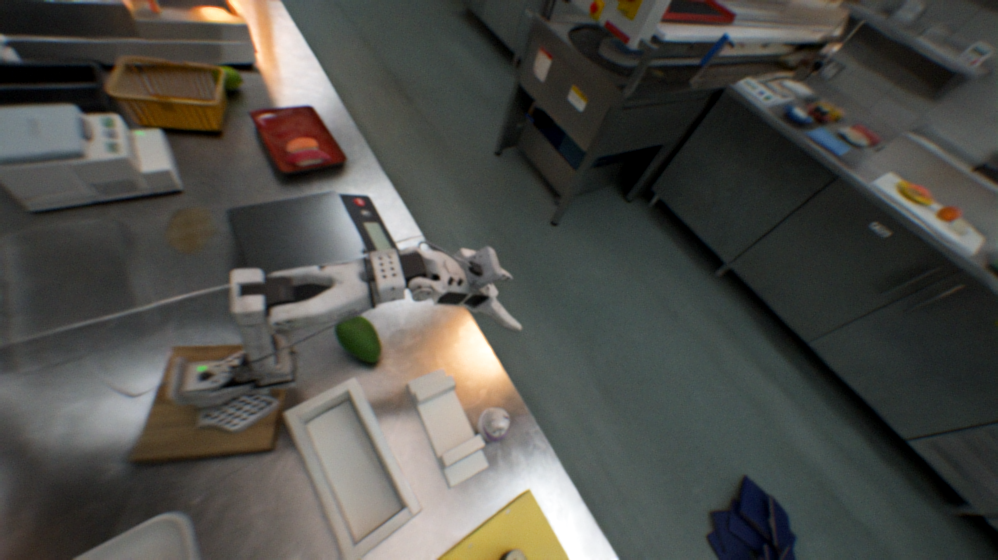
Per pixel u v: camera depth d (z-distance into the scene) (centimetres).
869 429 193.7
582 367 170.2
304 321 36.8
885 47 193.1
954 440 165.1
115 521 43.2
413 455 54.9
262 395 51.3
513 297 182.8
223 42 89.9
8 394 47.2
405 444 55.5
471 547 49.2
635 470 149.2
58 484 43.7
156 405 48.9
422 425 57.6
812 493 163.9
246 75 94.6
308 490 49.4
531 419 62.7
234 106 87.1
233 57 93.2
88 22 76.4
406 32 312.1
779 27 210.5
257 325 36.4
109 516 43.3
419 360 63.5
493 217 211.6
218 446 48.1
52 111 60.0
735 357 198.2
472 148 243.8
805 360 210.7
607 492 141.5
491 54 330.1
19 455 44.3
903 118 195.3
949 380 159.3
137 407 49.8
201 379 46.8
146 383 51.5
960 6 171.5
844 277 177.4
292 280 38.3
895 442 193.2
